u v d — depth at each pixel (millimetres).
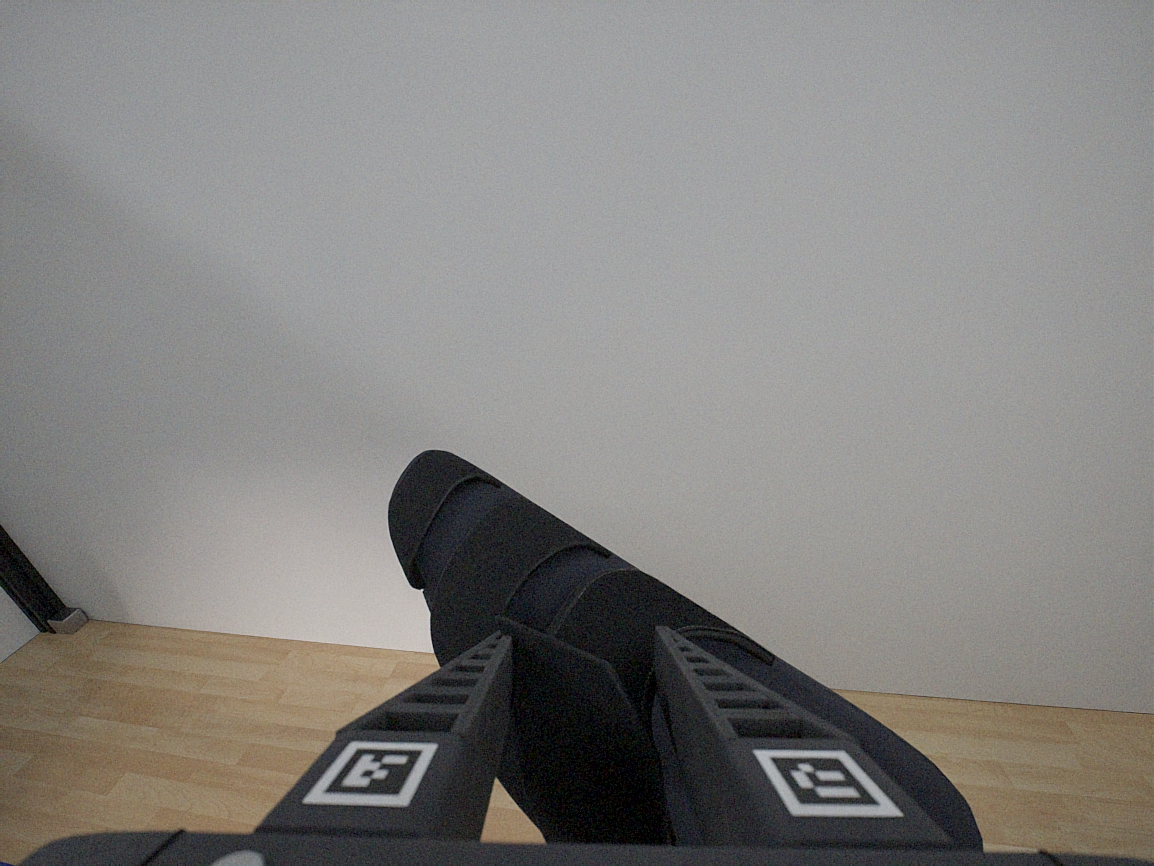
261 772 498
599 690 125
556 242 347
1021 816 406
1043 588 417
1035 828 397
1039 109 269
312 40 312
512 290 369
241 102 337
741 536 444
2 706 594
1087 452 355
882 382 356
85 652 660
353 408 447
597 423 412
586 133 312
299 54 317
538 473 448
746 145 300
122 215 393
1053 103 266
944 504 395
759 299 343
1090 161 275
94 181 383
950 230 304
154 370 465
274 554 568
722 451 405
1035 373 335
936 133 282
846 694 514
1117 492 366
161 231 394
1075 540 391
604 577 176
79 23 329
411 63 309
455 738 80
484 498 214
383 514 506
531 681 134
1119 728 457
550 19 286
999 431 359
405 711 90
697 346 366
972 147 282
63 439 534
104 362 471
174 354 452
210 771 503
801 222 316
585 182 325
